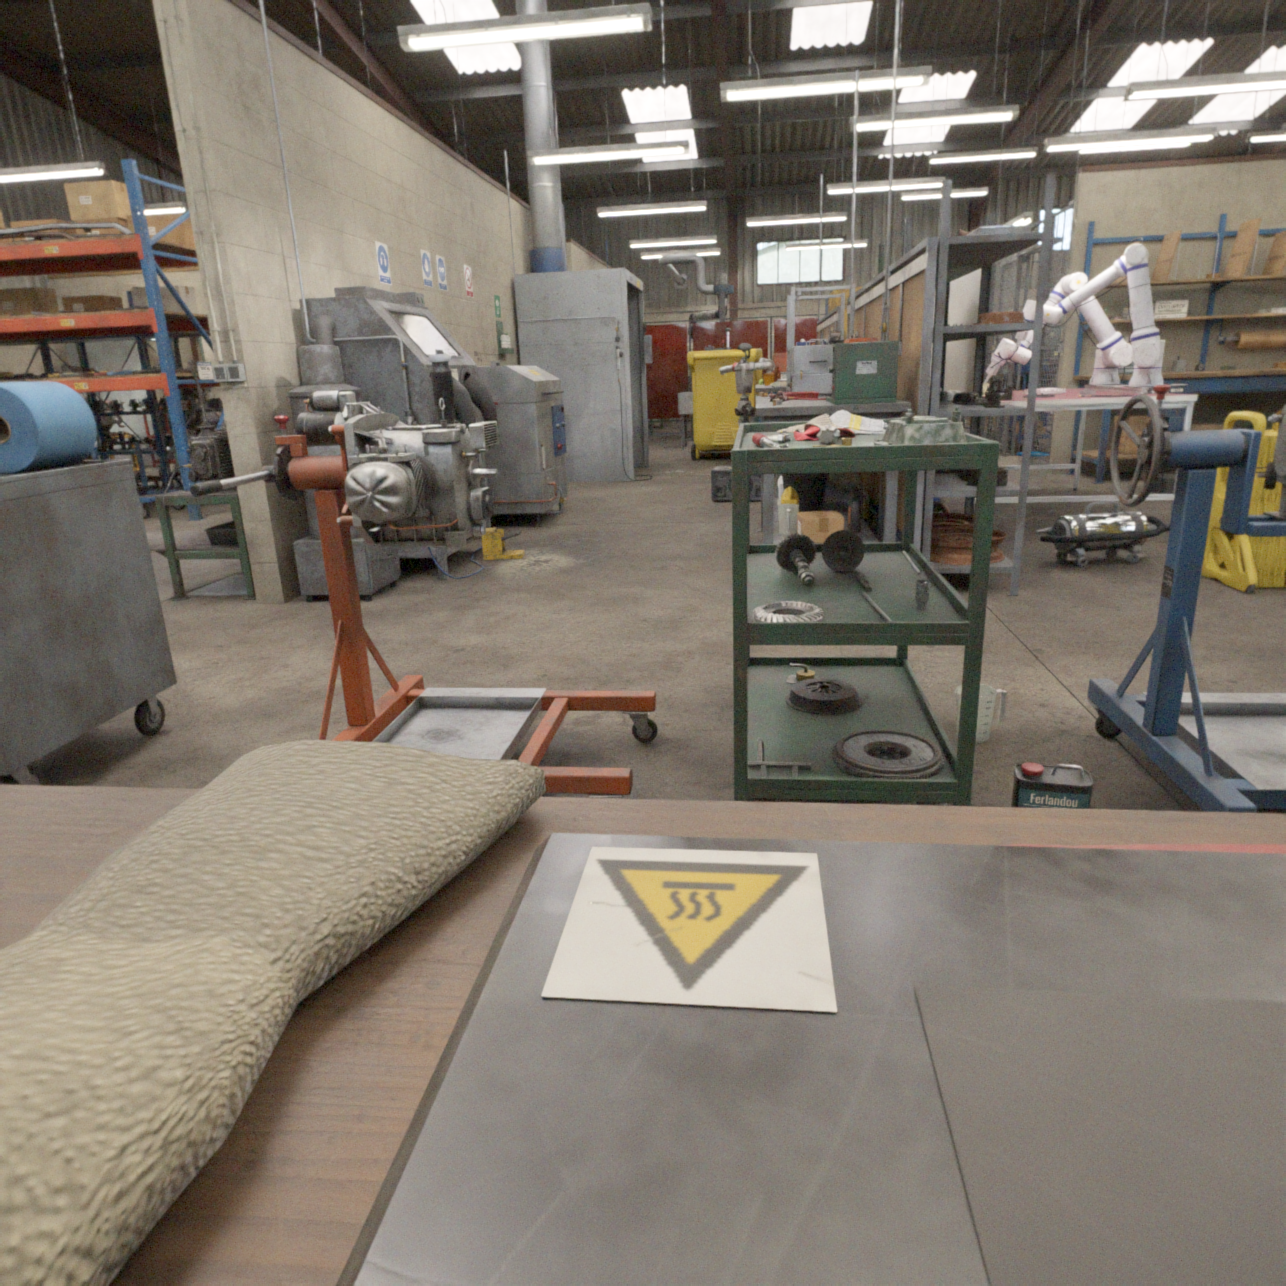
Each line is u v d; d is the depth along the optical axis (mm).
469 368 5352
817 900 123
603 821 358
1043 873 128
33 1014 221
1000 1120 86
